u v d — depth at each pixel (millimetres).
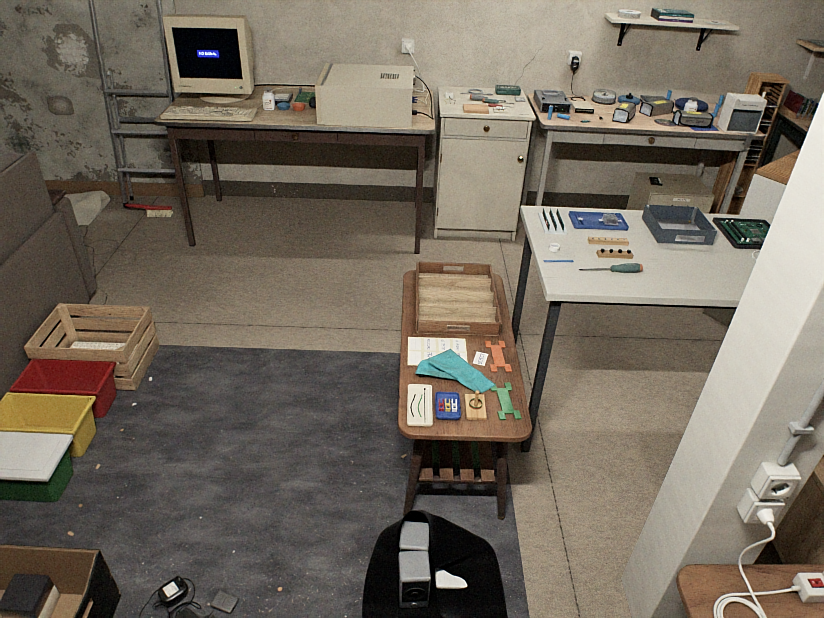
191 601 1790
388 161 3870
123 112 3669
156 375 2589
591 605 1840
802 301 1078
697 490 1442
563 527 2063
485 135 3276
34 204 2495
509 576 1904
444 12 3358
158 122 3007
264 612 1781
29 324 2443
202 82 3118
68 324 2654
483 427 1815
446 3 3331
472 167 3362
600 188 3966
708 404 1408
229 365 2659
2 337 2272
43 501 2046
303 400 2503
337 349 2783
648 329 2991
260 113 3140
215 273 3256
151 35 3411
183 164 3865
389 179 3942
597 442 2381
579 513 2111
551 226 2196
